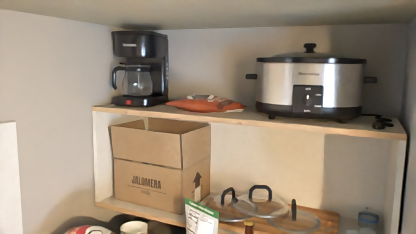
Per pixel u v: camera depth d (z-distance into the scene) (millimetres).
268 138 1347
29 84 1068
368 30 1170
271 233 1092
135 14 1039
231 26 1319
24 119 1061
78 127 1265
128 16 1087
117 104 1306
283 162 1334
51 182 1172
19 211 1050
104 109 1282
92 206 1363
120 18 1140
